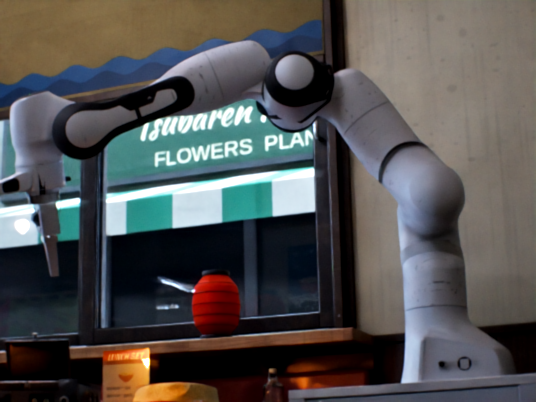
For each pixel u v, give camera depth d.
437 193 1.829
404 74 2.684
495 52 2.608
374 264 2.601
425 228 1.902
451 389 1.674
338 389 1.748
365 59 2.734
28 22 3.145
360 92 1.961
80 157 1.890
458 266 1.887
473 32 2.641
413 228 1.939
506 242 2.492
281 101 1.932
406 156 1.907
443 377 1.809
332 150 2.672
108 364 2.234
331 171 2.660
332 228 2.625
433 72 2.657
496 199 2.524
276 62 1.924
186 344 2.545
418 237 1.952
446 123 2.614
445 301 1.857
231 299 2.570
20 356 1.809
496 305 2.467
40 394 1.725
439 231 1.922
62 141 1.873
